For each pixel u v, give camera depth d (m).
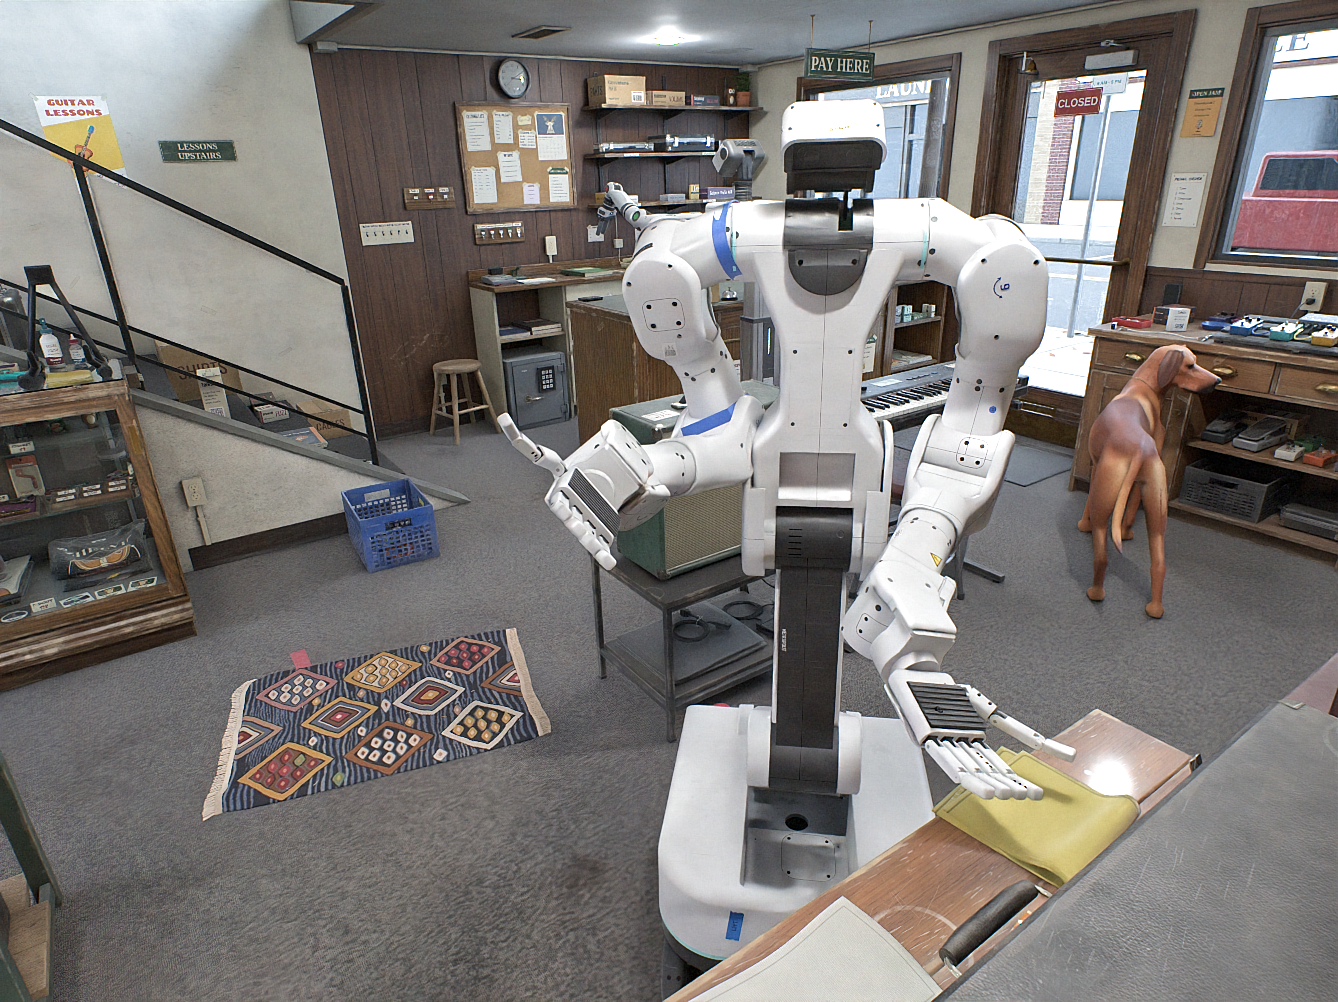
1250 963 0.527
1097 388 3.703
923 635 0.863
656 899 1.813
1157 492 2.808
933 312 4.798
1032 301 1.017
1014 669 2.592
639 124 5.407
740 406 1.210
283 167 4.314
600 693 2.536
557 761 2.248
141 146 3.947
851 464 1.206
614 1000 1.595
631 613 2.989
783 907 1.351
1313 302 3.360
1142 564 3.232
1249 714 2.351
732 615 2.701
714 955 1.413
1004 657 2.656
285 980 1.655
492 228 5.036
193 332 3.320
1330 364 2.961
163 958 1.710
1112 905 0.571
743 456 1.190
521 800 2.112
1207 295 3.721
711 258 1.064
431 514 3.406
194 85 3.993
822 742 1.361
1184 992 0.510
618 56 5.047
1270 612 2.868
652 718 2.413
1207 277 3.702
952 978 0.678
